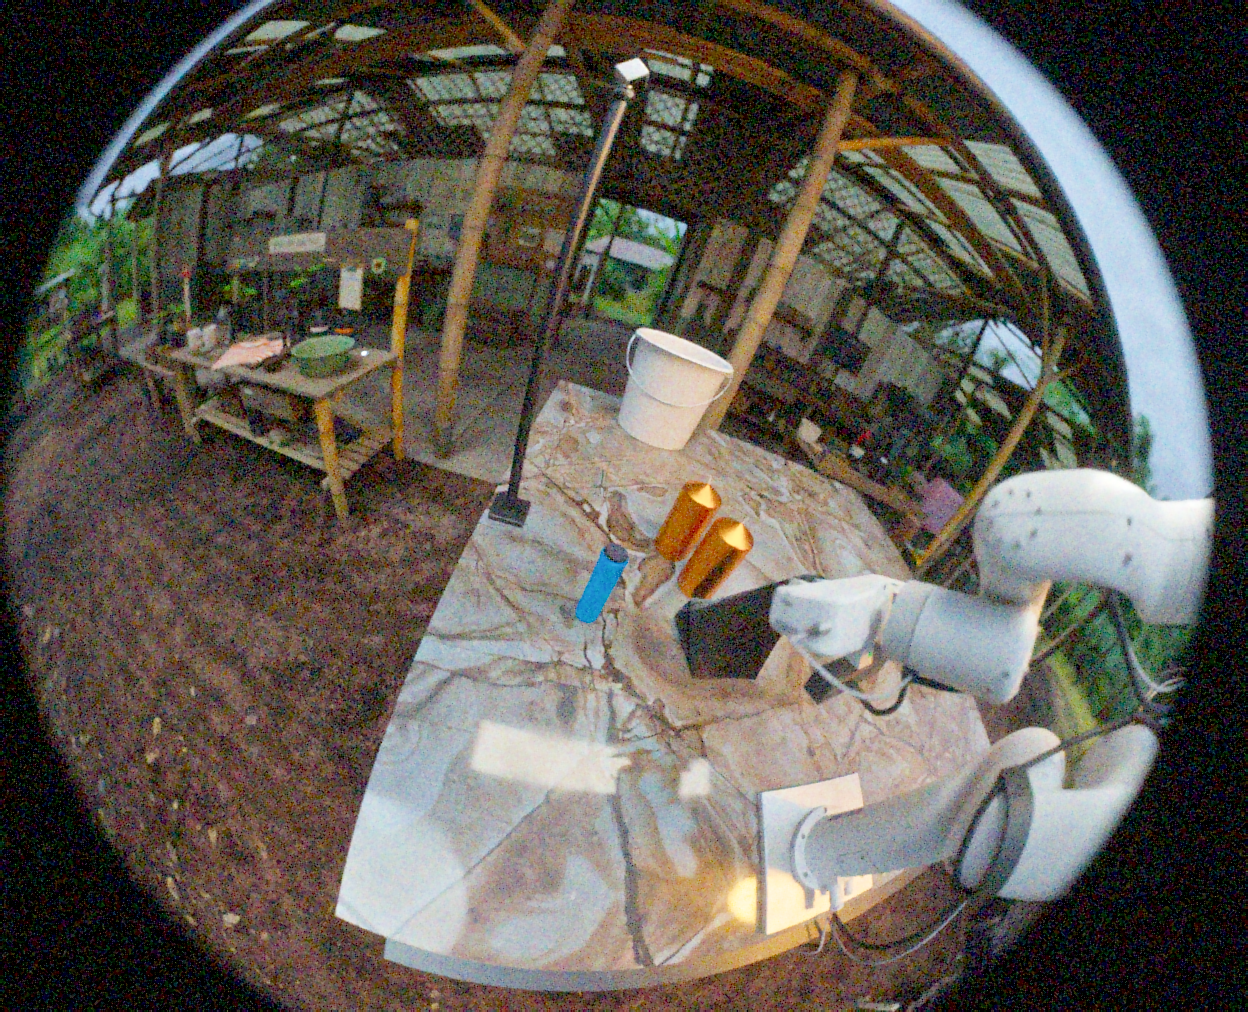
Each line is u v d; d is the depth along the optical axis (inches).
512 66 65.24
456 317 51.79
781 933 5.16
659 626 18.59
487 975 3.09
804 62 25.33
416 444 71.14
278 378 34.38
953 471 285.39
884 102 23.37
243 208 85.25
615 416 39.03
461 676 13.11
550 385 119.11
